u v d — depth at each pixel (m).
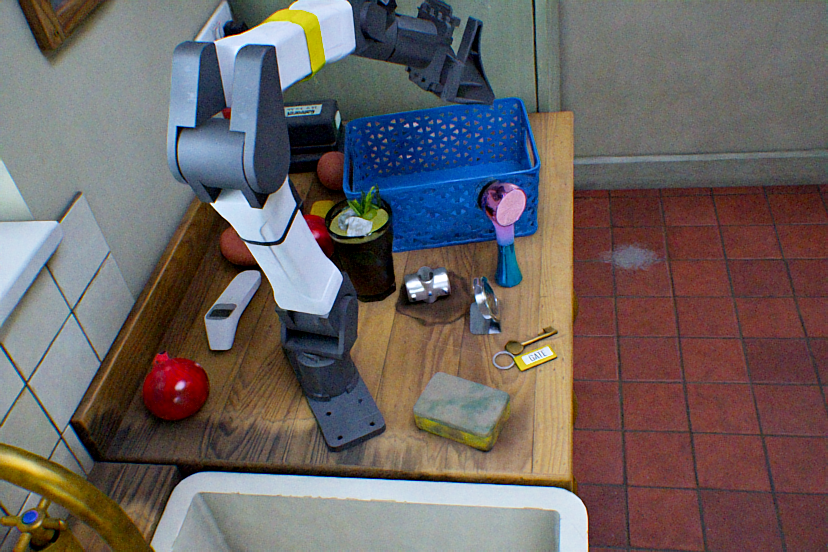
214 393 1.035
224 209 0.772
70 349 0.934
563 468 0.883
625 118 2.555
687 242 2.475
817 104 2.432
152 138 1.132
